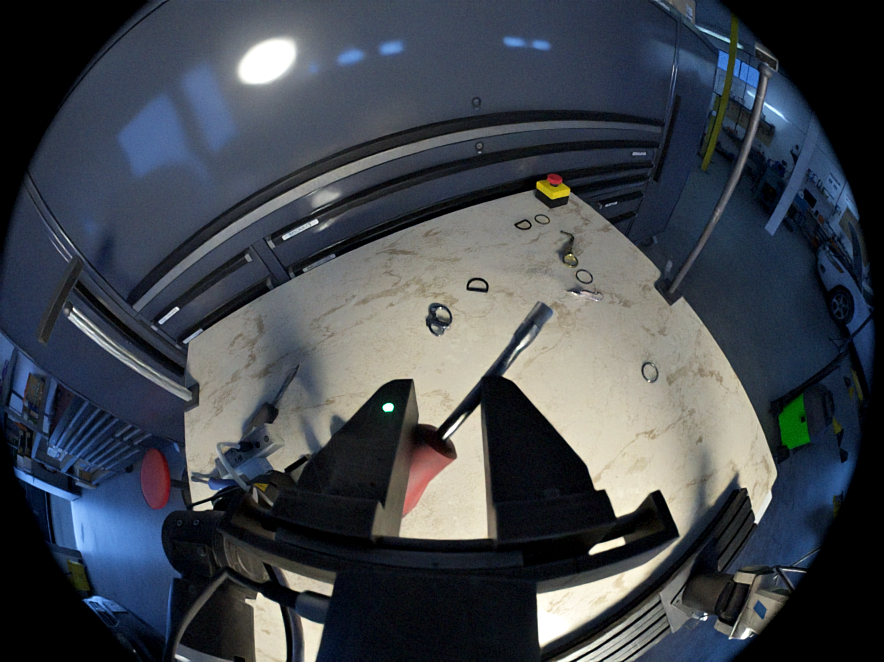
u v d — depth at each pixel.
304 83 0.338
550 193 0.620
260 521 0.076
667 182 1.061
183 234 0.436
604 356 0.436
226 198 0.446
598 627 0.189
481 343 0.480
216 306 0.638
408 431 0.117
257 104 0.325
